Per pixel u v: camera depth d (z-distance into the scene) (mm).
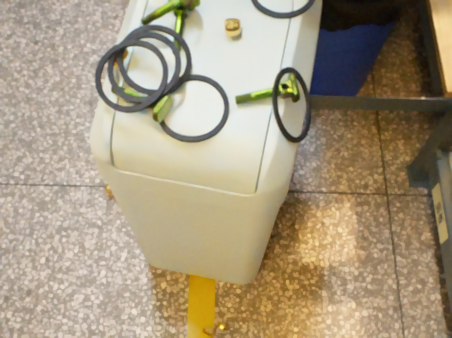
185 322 885
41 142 1036
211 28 553
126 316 889
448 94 870
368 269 926
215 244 718
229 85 534
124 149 538
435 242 948
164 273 921
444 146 881
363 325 884
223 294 906
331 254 938
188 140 514
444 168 875
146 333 877
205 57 544
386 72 1113
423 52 1136
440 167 876
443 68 884
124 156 543
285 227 960
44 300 900
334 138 1042
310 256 936
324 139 1041
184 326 882
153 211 652
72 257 934
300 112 553
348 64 933
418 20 1175
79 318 887
